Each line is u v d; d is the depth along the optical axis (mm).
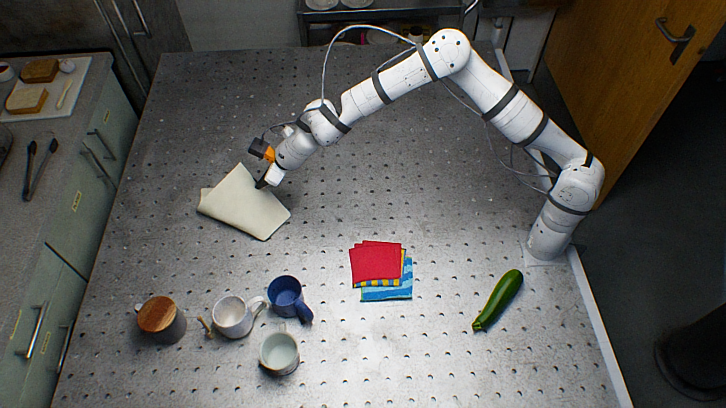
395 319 1167
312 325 1157
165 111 1608
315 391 1065
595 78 2266
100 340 1133
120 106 1885
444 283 1225
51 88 1628
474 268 1251
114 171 1801
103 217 1695
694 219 2399
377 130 1553
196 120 1581
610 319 2081
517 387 1070
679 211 2429
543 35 2737
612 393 1061
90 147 1637
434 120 1581
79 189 1551
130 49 1791
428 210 1362
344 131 1040
